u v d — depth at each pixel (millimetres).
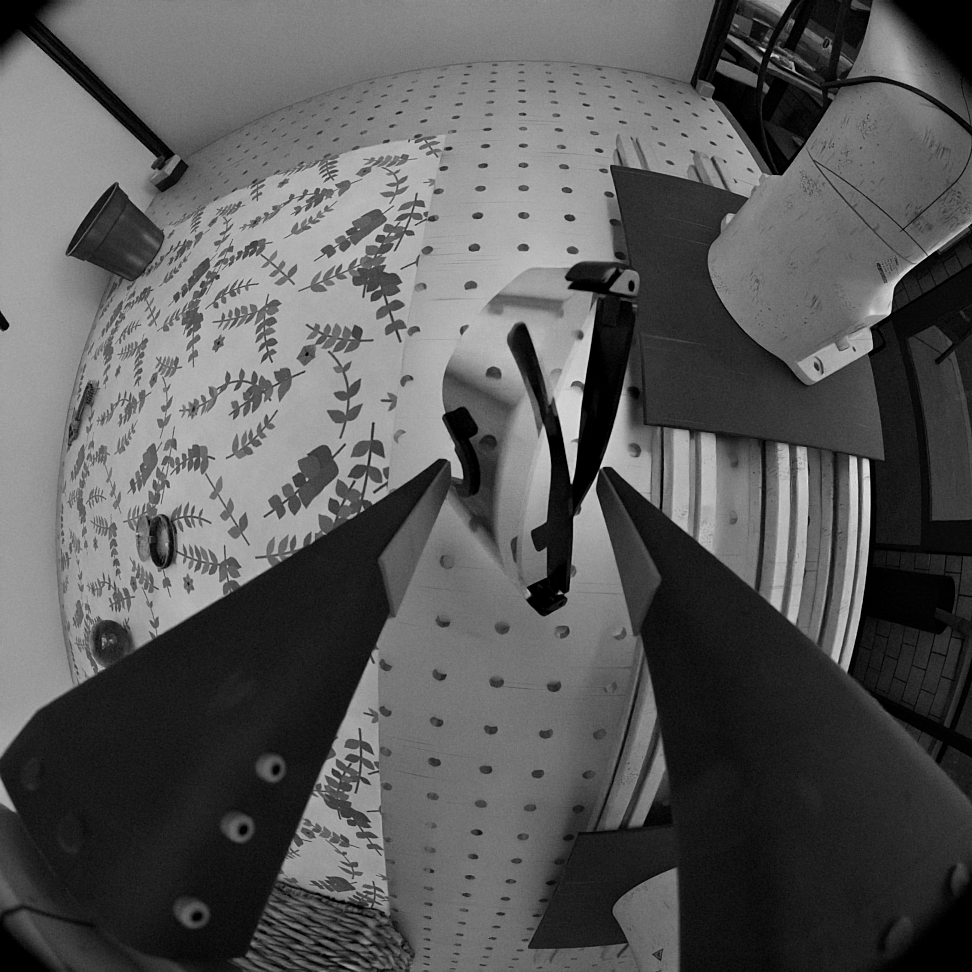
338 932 190
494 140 310
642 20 183
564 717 251
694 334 218
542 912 221
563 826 238
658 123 285
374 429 292
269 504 301
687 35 180
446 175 312
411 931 235
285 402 308
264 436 308
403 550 73
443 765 260
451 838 250
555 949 179
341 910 232
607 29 224
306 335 311
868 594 696
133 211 296
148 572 323
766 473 228
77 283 343
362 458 291
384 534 70
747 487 246
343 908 236
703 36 168
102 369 382
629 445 272
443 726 264
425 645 272
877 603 644
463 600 271
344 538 67
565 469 108
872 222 68
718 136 271
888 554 732
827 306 137
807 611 225
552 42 278
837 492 213
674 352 219
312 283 318
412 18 235
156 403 342
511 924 222
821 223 99
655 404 219
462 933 227
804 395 200
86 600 350
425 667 270
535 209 293
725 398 211
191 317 346
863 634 785
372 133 340
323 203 331
